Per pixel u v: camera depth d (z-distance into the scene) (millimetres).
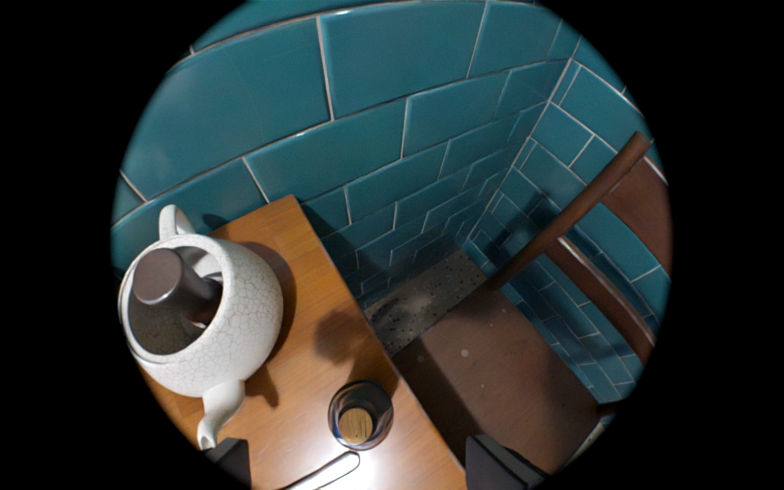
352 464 167
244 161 235
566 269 380
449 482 166
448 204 625
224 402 142
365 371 204
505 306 534
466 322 514
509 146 570
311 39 182
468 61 293
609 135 429
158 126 159
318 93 224
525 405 438
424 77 277
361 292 774
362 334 219
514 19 270
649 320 495
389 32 212
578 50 389
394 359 473
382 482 165
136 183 177
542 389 452
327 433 180
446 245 928
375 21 197
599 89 399
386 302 990
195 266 218
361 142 304
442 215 660
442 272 1066
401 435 182
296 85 206
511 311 529
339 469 165
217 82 166
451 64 283
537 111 508
